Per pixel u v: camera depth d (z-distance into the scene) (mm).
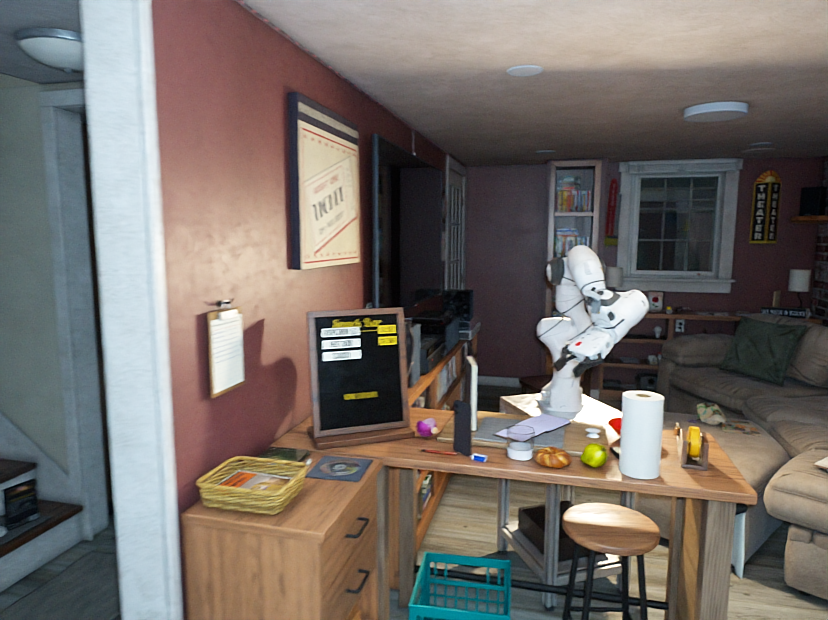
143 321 1320
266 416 1868
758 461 2695
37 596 2351
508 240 5514
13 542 2431
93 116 1286
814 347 3910
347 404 1941
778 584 2463
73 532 2750
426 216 3715
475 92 2677
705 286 5117
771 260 4978
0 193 2688
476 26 1832
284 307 1965
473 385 1962
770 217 4887
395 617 2243
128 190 1287
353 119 2551
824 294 4705
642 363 5160
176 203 1392
